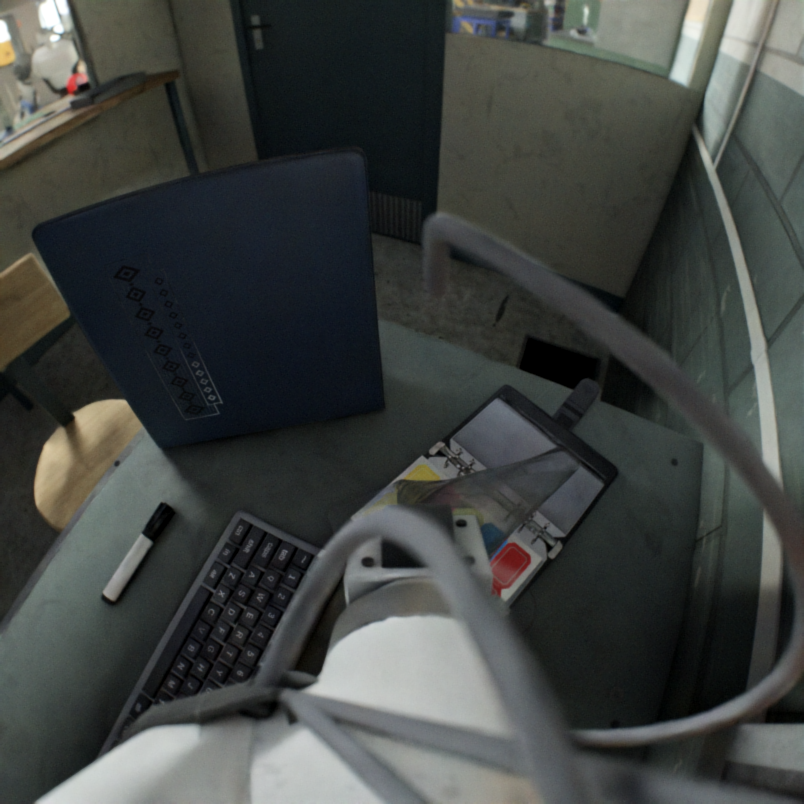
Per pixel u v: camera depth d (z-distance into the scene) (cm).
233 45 143.8
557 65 107.9
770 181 44.4
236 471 47.4
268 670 10.2
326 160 29.0
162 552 41.0
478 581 5.5
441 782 7.5
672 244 101.4
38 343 154.8
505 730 9.2
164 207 28.1
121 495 44.8
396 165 168.0
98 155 146.2
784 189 39.8
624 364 123.2
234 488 46.1
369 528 8.0
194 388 42.4
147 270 31.5
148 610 37.0
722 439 6.3
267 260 34.1
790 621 20.9
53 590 36.8
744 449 6.1
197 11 133.1
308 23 127.8
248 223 31.2
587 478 46.5
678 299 83.2
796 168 36.6
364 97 147.6
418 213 182.9
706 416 6.4
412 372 56.2
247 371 42.5
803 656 5.8
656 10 148.3
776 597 23.4
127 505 44.1
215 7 129.8
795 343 32.9
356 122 158.5
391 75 135.8
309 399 47.6
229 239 31.8
